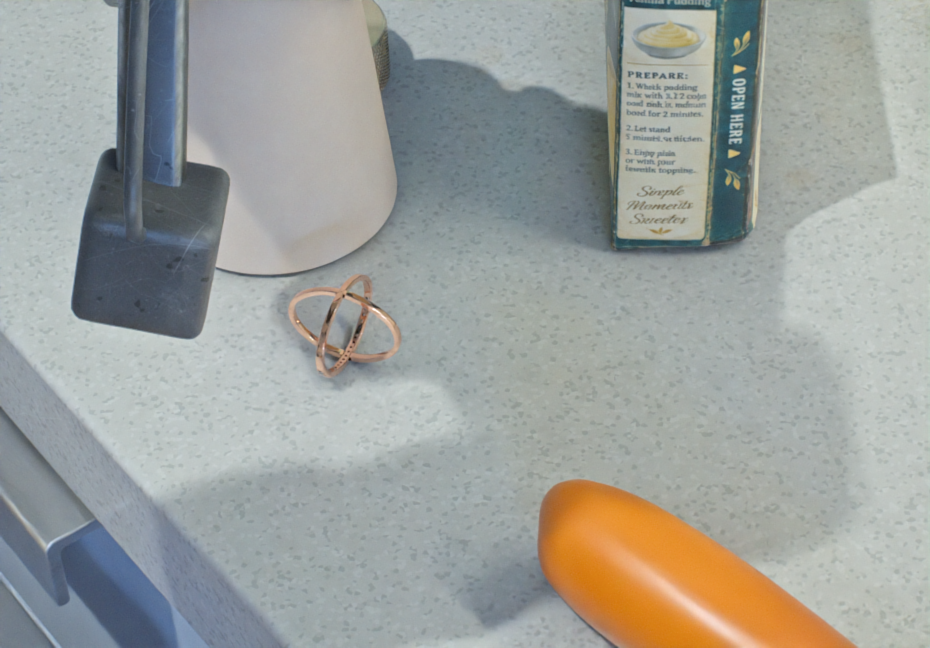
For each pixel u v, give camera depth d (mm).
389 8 702
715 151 596
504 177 644
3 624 800
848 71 671
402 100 670
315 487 566
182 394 590
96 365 599
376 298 612
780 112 659
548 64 679
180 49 430
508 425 578
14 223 640
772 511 553
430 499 561
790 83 668
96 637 740
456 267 619
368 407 584
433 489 564
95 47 695
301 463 572
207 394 590
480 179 644
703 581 503
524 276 616
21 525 622
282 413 584
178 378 595
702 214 609
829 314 600
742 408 578
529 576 543
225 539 555
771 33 685
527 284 613
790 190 635
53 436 613
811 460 564
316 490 565
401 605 538
